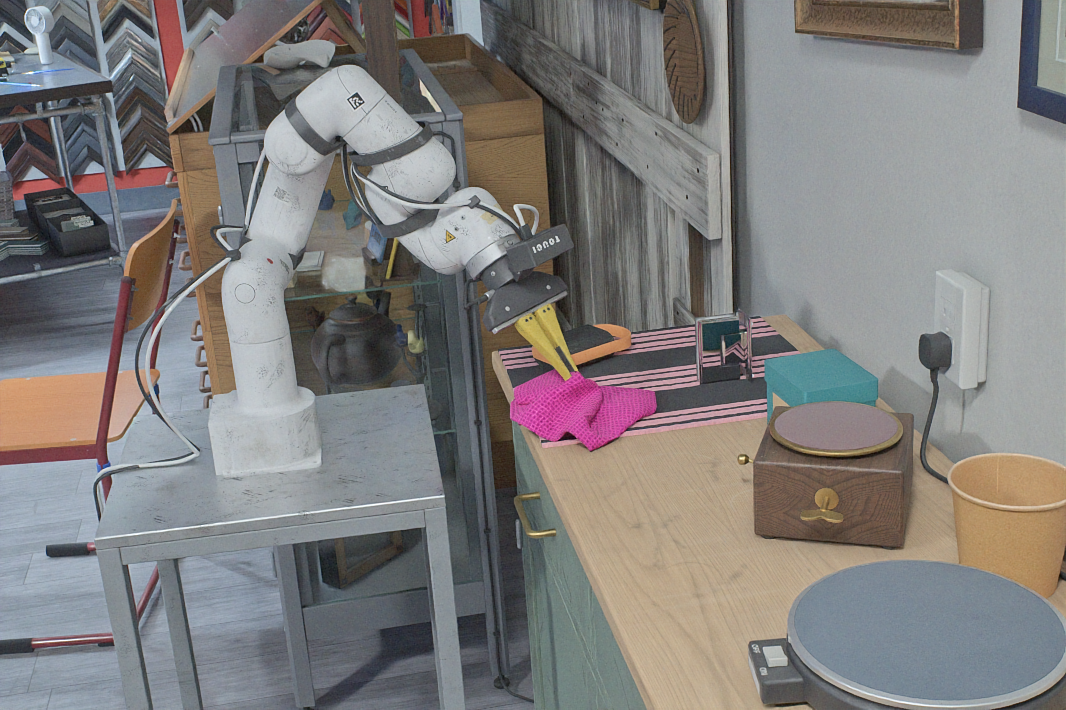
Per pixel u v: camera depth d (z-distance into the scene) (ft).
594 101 9.964
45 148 21.226
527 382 6.123
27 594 10.716
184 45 21.166
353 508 5.823
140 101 21.269
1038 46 4.397
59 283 18.463
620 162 9.413
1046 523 4.233
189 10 20.946
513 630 9.751
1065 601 4.363
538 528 6.432
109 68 21.035
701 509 5.100
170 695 9.302
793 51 6.637
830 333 6.624
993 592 4.116
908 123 5.500
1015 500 4.566
